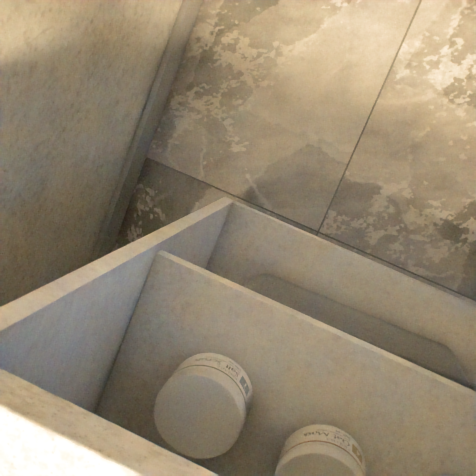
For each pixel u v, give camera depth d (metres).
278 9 1.114
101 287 0.568
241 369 0.700
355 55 1.102
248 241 1.072
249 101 1.150
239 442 0.724
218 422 0.653
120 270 0.603
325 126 1.132
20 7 0.653
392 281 1.036
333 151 1.136
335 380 0.690
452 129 1.091
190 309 0.709
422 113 1.096
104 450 0.299
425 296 1.029
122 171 1.146
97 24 0.826
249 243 1.072
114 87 0.961
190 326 0.712
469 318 1.021
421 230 1.129
